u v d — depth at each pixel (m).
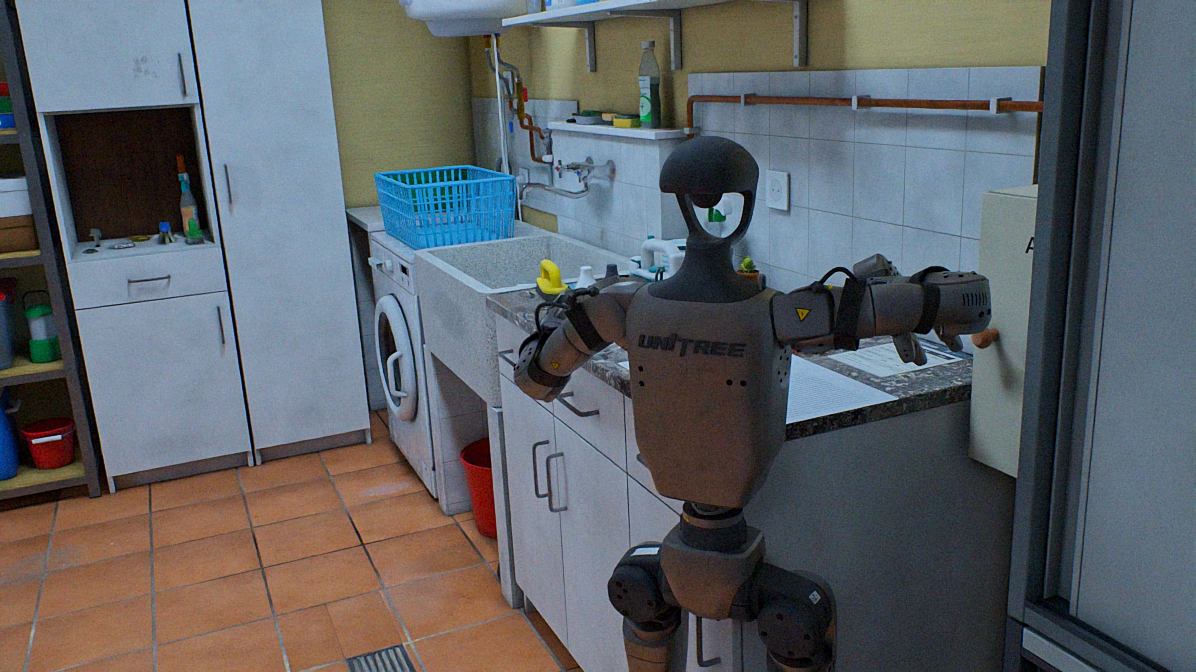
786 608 1.337
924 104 1.746
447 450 3.210
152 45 3.297
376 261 3.559
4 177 3.381
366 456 3.808
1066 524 1.189
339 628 2.635
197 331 3.559
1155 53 0.969
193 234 3.532
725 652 1.581
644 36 2.743
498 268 3.191
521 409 2.369
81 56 3.222
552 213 3.563
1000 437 1.561
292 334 3.698
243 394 3.884
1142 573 1.073
